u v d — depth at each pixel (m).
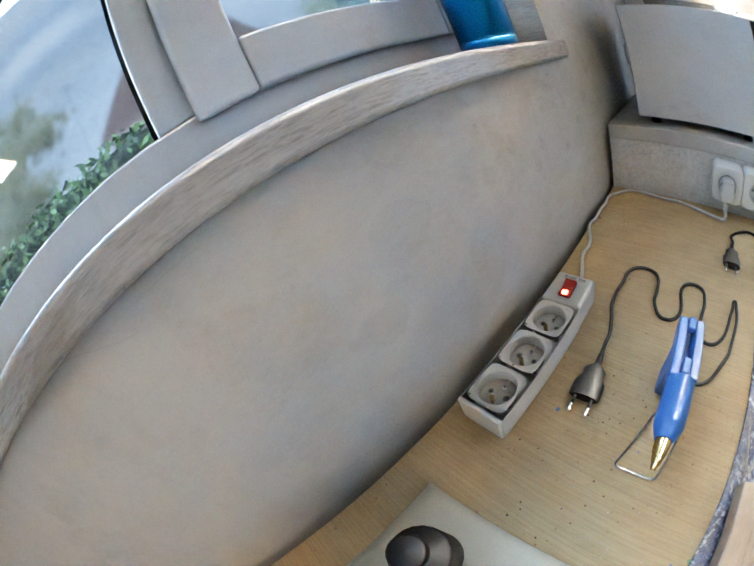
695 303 0.278
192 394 0.172
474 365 0.374
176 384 0.163
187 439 0.173
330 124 0.167
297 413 0.230
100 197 0.174
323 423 0.250
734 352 0.203
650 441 0.204
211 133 0.226
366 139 0.206
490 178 0.300
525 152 0.330
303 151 0.163
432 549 0.175
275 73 0.224
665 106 0.361
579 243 0.457
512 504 0.224
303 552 0.238
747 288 0.237
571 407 0.274
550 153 0.369
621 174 0.520
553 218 0.413
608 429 0.237
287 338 0.210
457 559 0.180
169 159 0.209
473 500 0.242
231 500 0.205
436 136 0.243
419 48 0.328
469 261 0.312
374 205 0.226
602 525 0.170
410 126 0.225
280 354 0.209
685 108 0.327
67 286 0.094
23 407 0.071
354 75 0.292
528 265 0.395
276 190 0.178
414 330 0.288
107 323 0.126
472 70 0.221
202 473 0.184
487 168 0.293
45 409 0.094
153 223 0.121
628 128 0.439
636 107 0.517
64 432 0.105
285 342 0.210
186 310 0.160
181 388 0.166
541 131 0.344
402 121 0.219
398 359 0.285
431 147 0.243
